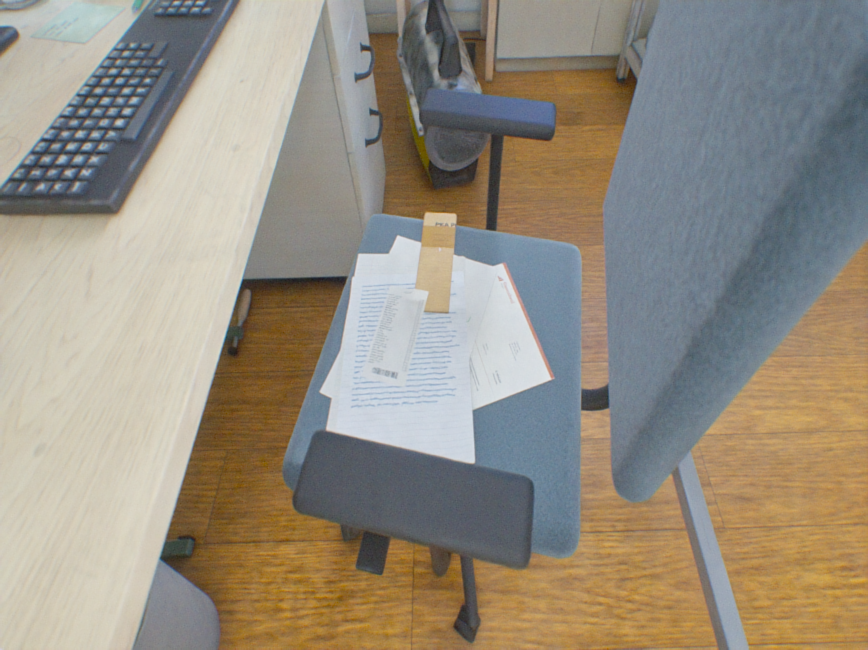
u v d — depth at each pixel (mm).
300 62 630
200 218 451
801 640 899
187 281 408
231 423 1160
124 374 358
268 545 1006
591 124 1811
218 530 1024
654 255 422
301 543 1007
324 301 1362
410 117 1662
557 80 1984
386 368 674
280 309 1349
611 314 565
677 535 1004
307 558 991
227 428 1153
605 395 709
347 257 1305
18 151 513
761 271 249
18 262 423
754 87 269
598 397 719
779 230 233
